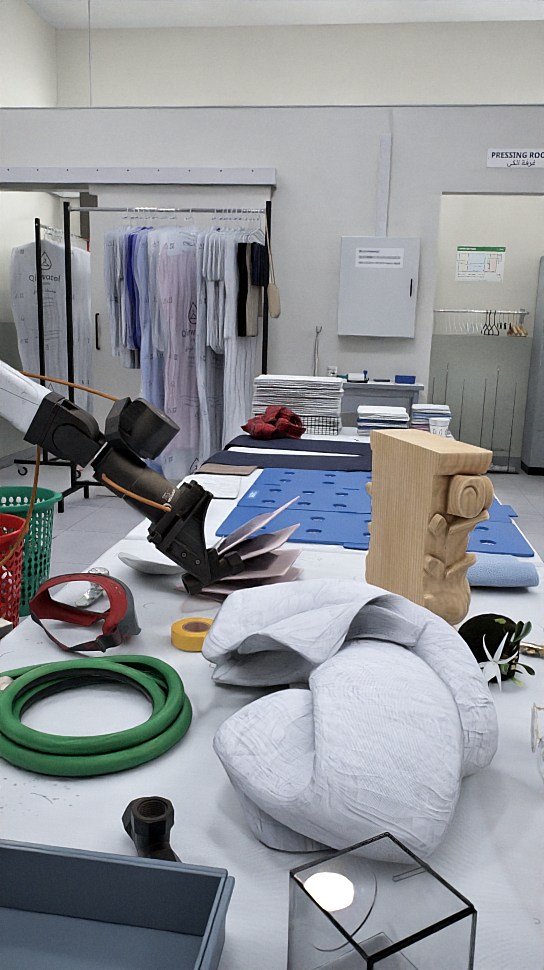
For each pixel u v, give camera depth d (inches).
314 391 109.98
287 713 24.95
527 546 55.44
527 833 24.16
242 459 87.75
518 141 184.00
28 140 199.50
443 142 186.26
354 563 51.18
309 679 27.19
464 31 252.38
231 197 192.56
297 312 199.29
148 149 195.91
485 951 19.51
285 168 192.39
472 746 24.66
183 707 29.96
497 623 34.50
